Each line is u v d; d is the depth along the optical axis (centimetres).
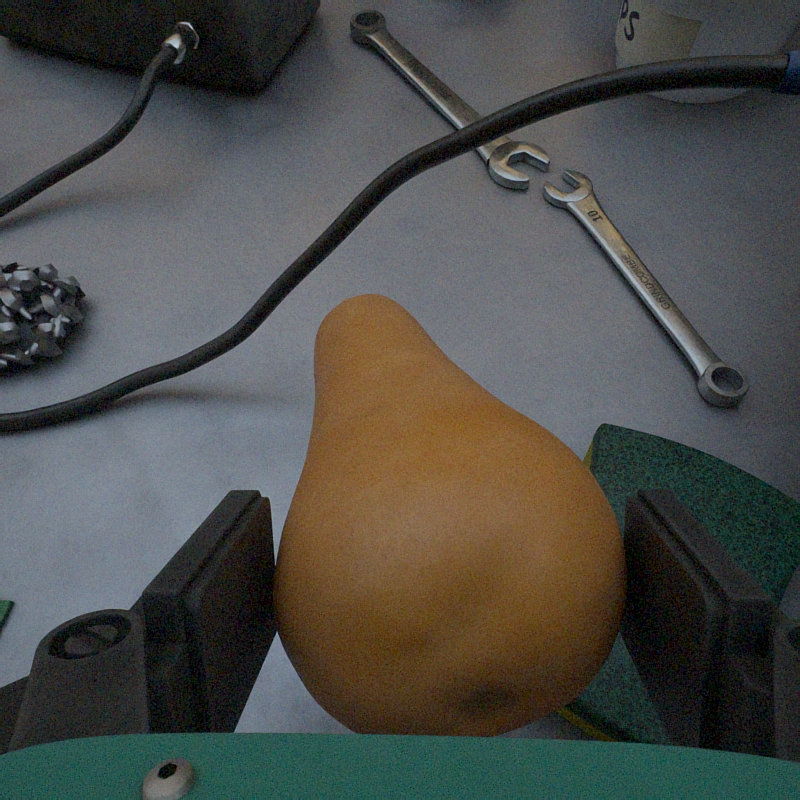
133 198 31.7
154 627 8.7
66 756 5.3
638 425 23.7
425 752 5.2
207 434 24.4
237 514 11.0
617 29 34.3
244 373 25.8
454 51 37.1
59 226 30.8
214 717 9.3
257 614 11.5
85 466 23.9
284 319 27.2
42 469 23.9
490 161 31.0
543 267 28.0
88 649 7.9
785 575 17.9
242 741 5.4
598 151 31.9
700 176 30.6
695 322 26.1
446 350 25.9
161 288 28.4
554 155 31.9
